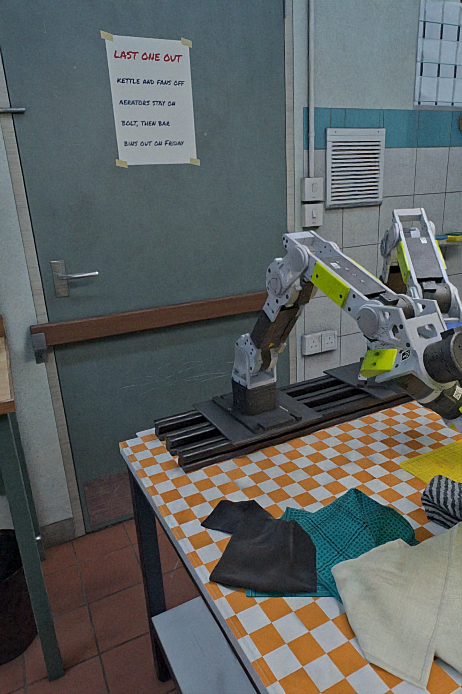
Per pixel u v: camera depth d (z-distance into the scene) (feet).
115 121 5.059
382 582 2.083
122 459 6.111
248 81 5.573
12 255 4.946
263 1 5.415
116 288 5.517
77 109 4.876
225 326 6.272
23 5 4.464
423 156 6.969
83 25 4.713
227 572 2.288
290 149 6.029
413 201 7.110
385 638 1.911
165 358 6.013
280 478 3.060
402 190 6.961
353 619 1.983
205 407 3.787
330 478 3.030
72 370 5.537
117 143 5.124
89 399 5.716
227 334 6.316
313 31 5.674
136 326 5.561
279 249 6.331
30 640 4.641
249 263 6.189
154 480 3.116
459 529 2.465
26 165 4.805
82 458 5.870
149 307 5.749
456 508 2.548
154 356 5.941
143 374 5.938
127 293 5.588
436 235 7.120
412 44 6.403
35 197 4.913
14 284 5.024
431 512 2.611
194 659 3.596
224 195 5.802
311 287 2.838
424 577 2.200
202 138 5.508
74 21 4.672
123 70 4.968
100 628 4.795
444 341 2.012
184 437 3.389
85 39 4.750
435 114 6.869
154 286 5.710
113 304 5.549
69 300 5.322
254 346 3.273
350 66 6.085
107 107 4.992
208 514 2.754
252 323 6.441
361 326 2.302
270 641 1.957
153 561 3.845
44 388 5.437
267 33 5.527
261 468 3.182
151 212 5.469
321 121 6.102
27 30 4.526
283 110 5.855
